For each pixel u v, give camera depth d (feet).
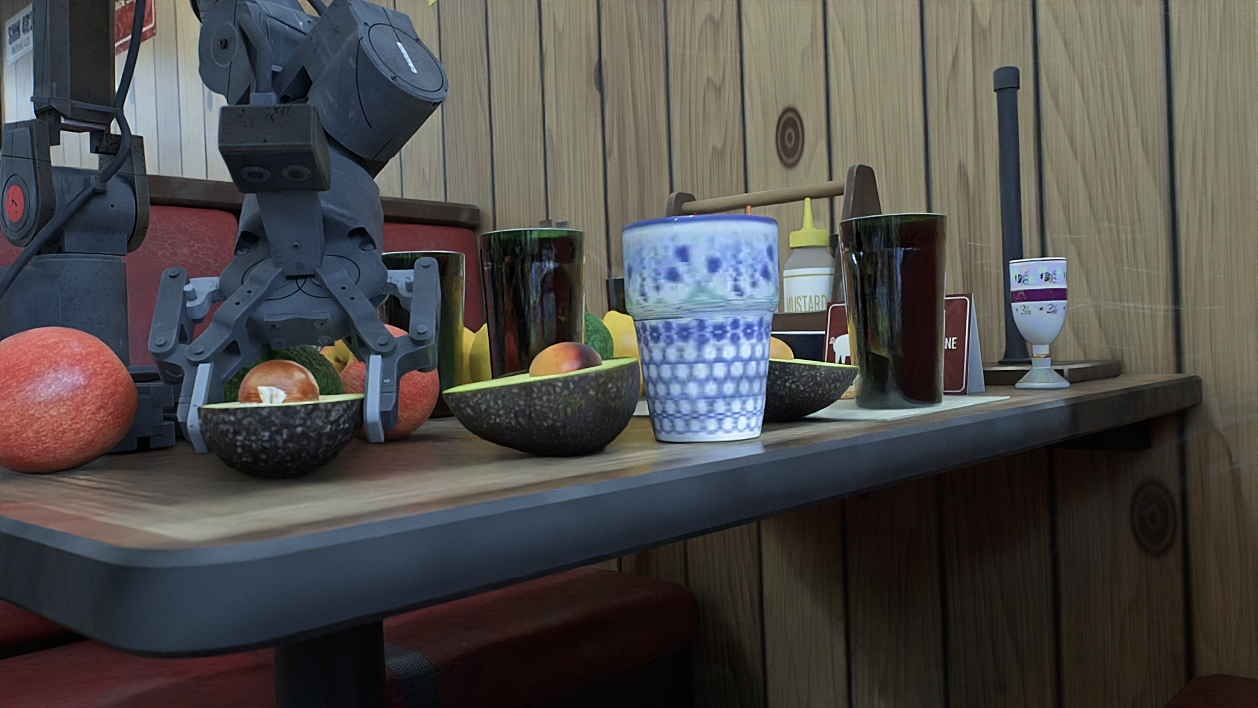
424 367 1.672
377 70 1.762
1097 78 3.790
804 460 1.678
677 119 5.149
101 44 2.465
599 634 4.493
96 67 2.457
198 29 8.639
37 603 1.128
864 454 1.820
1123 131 3.735
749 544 4.928
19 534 1.168
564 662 4.314
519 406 1.567
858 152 4.467
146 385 2.070
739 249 1.731
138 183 2.533
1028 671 4.031
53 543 1.096
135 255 4.627
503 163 6.056
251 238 1.765
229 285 1.689
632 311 1.815
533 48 5.850
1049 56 3.905
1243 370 3.499
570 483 1.337
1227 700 3.152
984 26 4.072
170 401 2.094
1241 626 3.526
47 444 1.633
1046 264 2.959
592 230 5.576
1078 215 3.850
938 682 4.289
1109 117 3.766
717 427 1.762
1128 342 3.745
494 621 4.368
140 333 4.604
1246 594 3.513
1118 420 2.836
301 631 1.012
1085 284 3.841
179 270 1.698
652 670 4.967
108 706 3.437
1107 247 3.784
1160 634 3.702
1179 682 3.664
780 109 4.733
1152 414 3.066
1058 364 3.348
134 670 3.813
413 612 4.596
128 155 2.457
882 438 1.872
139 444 2.092
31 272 2.372
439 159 6.468
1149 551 3.718
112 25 2.502
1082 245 3.844
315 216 1.637
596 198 5.548
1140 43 3.687
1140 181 3.701
